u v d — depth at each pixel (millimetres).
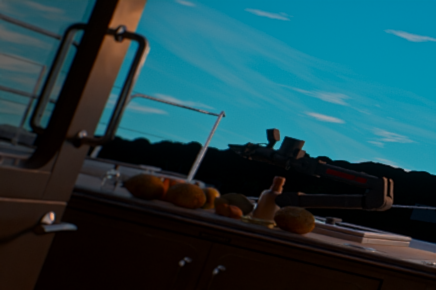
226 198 3479
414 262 3003
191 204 3256
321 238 3214
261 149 3346
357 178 3262
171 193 3259
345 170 3273
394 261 2991
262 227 3136
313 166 3293
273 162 3337
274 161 3332
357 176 3259
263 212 3388
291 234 3094
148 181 3268
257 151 3344
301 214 3150
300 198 3294
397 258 3015
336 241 3227
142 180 3268
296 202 3289
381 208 3231
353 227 4017
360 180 3259
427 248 7209
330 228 3493
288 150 3320
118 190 3538
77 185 3289
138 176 3283
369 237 3526
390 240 3768
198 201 3266
